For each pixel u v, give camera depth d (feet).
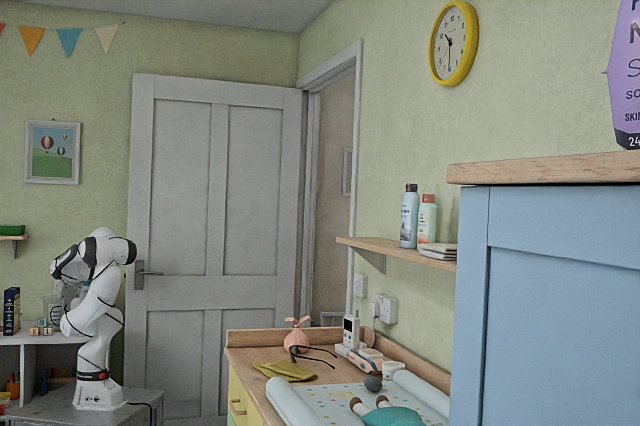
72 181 10.303
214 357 10.646
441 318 5.850
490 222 1.975
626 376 1.432
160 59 10.683
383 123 7.364
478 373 2.014
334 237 11.751
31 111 10.115
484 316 2.002
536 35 4.575
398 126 6.942
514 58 4.838
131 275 10.137
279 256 10.950
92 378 8.048
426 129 6.272
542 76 4.495
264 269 10.917
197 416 10.636
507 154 4.894
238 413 5.857
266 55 11.225
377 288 7.389
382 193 7.330
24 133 10.098
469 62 5.415
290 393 4.870
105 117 10.458
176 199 10.368
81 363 8.069
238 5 9.765
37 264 10.238
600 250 1.504
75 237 10.396
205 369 10.604
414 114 6.553
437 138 6.038
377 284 7.393
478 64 5.349
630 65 1.914
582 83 4.086
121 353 10.692
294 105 10.923
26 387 9.297
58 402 8.168
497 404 1.932
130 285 10.138
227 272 10.703
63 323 7.895
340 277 11.819
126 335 10.150
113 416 7.758
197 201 10.484
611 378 1.477
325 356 6.754
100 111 10.431
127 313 10.141
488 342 1.993
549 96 4.412
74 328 7.880
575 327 1.604
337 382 5.819
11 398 9.739
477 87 5.355
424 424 4.178
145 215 10.170
